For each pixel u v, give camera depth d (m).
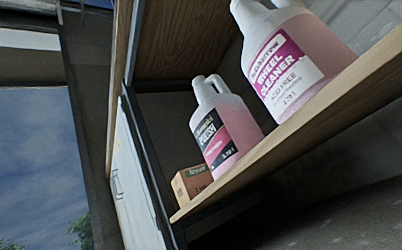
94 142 2.038
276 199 0.918
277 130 0.262
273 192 0.935
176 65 1.014
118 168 1.233
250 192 0.884
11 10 2.479
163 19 0.773
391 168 0.590
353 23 0.617
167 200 0.703
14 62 3.338
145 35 0.796
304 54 0.269
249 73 0.352
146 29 0.776
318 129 0.327
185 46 0.936
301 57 0.270
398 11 0.536
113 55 0.817
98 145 2.039
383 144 0.597
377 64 0.170
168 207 0.691
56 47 2.759
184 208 0.551
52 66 3.663
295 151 0.475
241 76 1.043
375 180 0.626
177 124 0.976
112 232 1.675
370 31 0.587
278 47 0.291
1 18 2.352
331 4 0.659
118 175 1.284
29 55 3.345
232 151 0.416
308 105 0.223
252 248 0.625
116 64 0.848
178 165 0.851
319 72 0.256
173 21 0.800
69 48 2.587
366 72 0.176
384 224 0.337
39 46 2.658
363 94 0.242
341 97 0.199
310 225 0.541
